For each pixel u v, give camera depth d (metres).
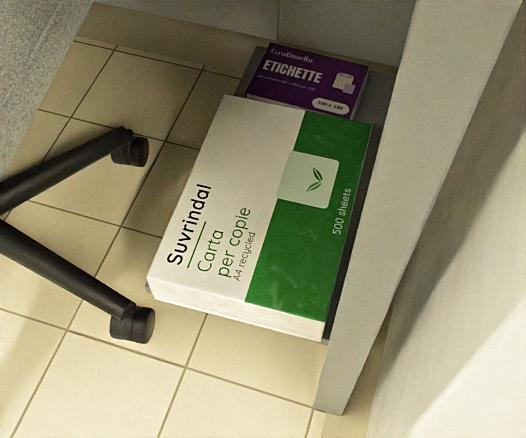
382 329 0.812
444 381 0.342
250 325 0.846
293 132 0.801
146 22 1.144
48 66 0.504
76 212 0.948
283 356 0.821
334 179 0.759
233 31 1.101
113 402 0.788
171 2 1.090
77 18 0.542
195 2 1.072
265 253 0.702
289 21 1.043
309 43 1.069
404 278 0.755
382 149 0.328
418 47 0.265
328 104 0.858
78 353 0.824
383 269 0.433
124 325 0.798
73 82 1.101
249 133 0.800
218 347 0.829
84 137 1.031
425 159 0.324
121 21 1.156
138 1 1.112
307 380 0.803
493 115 0.416
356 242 0.415
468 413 0.349
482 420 0.352
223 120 0.812
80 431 0.769
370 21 0.991
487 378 0.300
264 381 0.803
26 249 0.790
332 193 0.748
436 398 0.354
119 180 0.982
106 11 1.155
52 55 0.508
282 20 1.045
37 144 1.023
